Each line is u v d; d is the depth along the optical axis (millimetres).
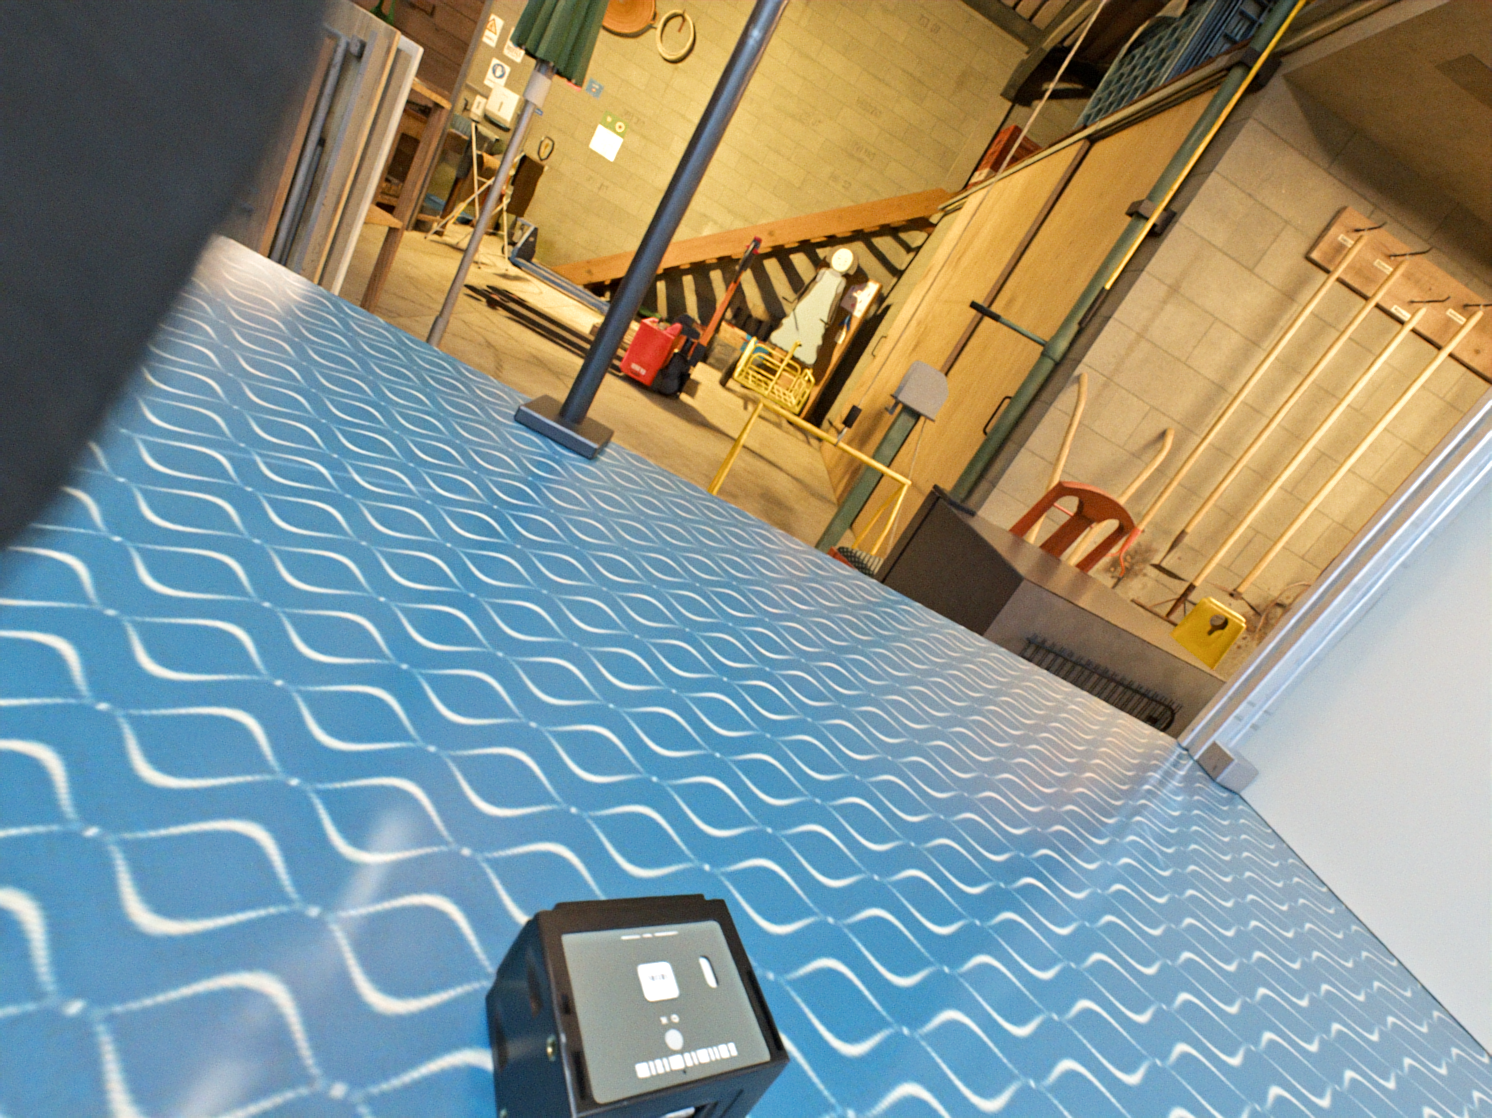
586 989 137
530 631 280
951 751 384
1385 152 2571
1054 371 2992
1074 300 3048
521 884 181
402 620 246
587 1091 121
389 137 1882
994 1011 229
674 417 4764
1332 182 2600
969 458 3267
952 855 296
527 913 175
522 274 6789
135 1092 115
